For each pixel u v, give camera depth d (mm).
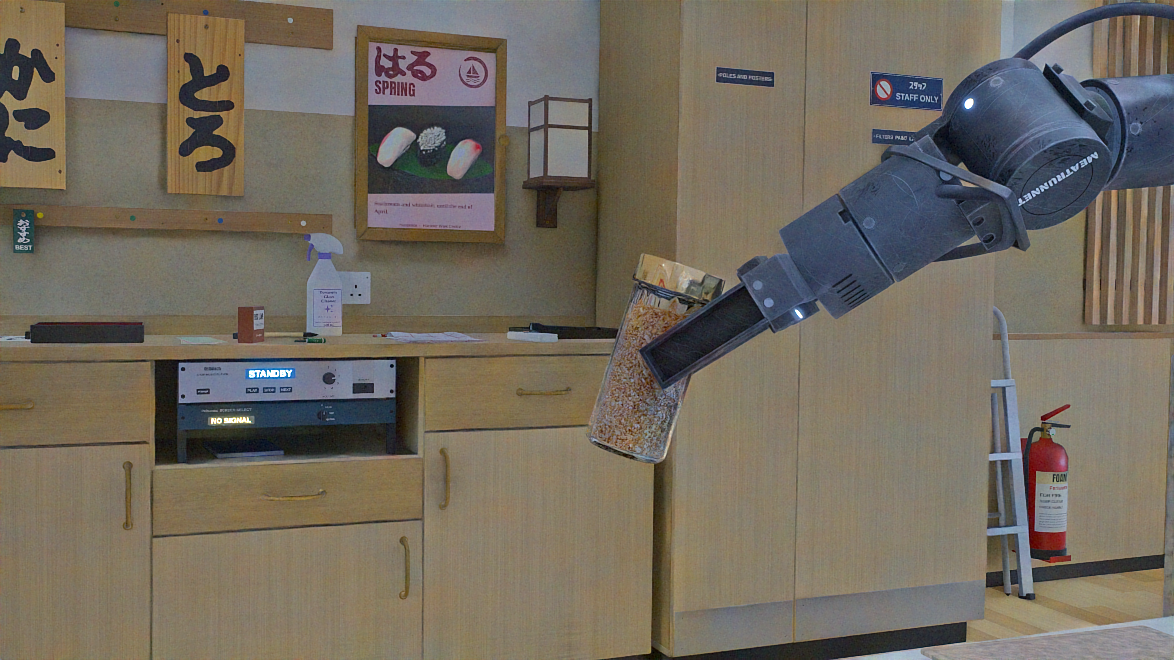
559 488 2924
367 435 3124
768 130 3049
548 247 3416
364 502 2739
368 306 3224
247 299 3101
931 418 3288
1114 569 4298
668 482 3023
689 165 2967
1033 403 4108
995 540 4070
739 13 3002
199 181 3009
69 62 2914
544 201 3392
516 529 2886
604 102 3389
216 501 2613
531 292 3402
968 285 3317
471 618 2851
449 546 2822
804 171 3096
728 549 3058
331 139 3166
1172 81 608
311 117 3143
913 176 600
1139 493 4317
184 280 3039
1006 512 4084
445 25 3271
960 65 3273
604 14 3387
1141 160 597
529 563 2903
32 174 2861
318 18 3123
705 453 3020
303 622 2698
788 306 574
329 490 2707
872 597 3237
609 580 2987
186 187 2997
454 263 3311
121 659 2552
